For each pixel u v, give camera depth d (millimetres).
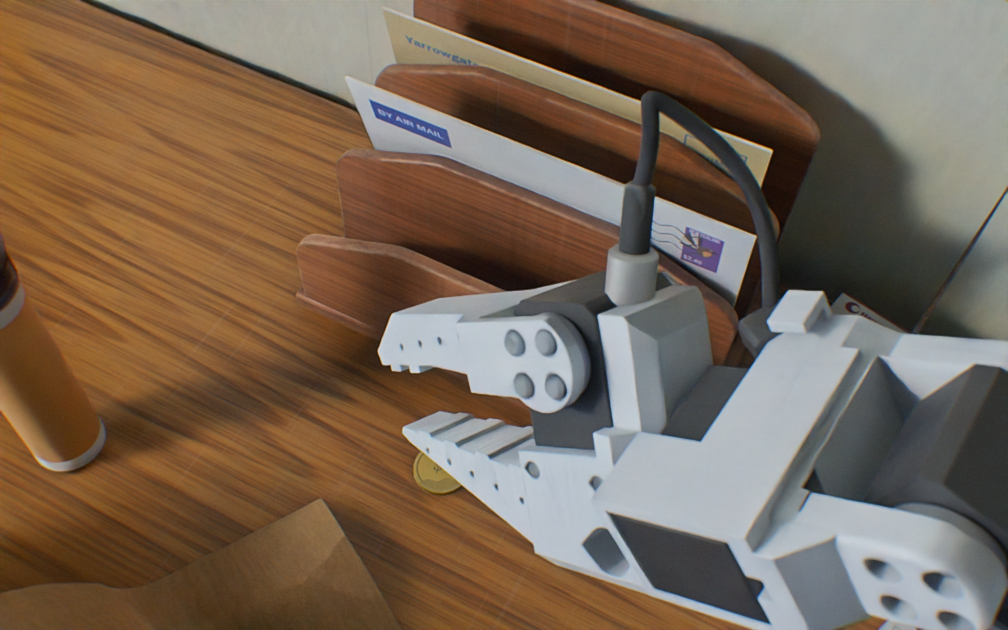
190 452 417
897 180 424
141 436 421
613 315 214
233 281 469
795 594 177
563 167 362
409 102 374
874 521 169
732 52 415
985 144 392
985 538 163
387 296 421
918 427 184
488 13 420
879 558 166
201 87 543
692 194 394
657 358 213
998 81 371
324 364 445
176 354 445
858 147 421
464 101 415
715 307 383
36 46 556
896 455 184
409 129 394
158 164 509
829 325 207
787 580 175
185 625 374
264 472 414
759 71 416
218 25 559
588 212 386
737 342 451
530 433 273
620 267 218
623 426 220
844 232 459
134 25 570
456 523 404
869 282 474
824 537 171
